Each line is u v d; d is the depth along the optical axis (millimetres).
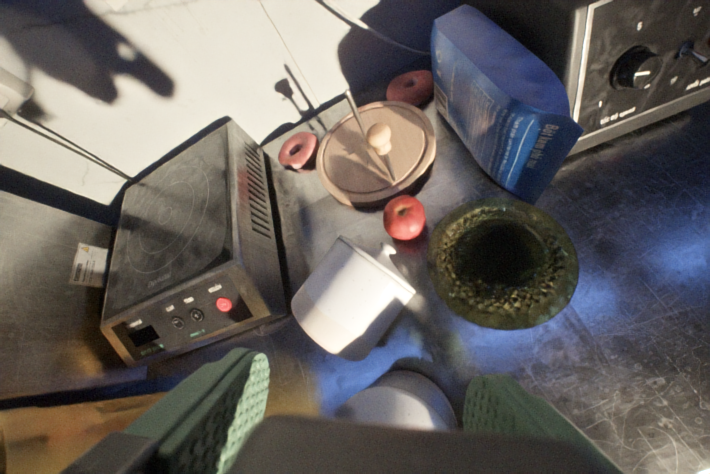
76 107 388
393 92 442
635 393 220
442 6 430
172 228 401
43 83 343
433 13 437
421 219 318
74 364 357
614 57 217
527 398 66
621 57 217
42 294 355
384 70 510
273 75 453
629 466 203
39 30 293
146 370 450
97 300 423
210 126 501
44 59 320
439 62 312
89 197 548
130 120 438
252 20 370
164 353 382
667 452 196
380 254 281
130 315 371
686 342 218
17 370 297
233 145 430
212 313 350
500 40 253
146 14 322
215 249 345
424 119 400
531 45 254
